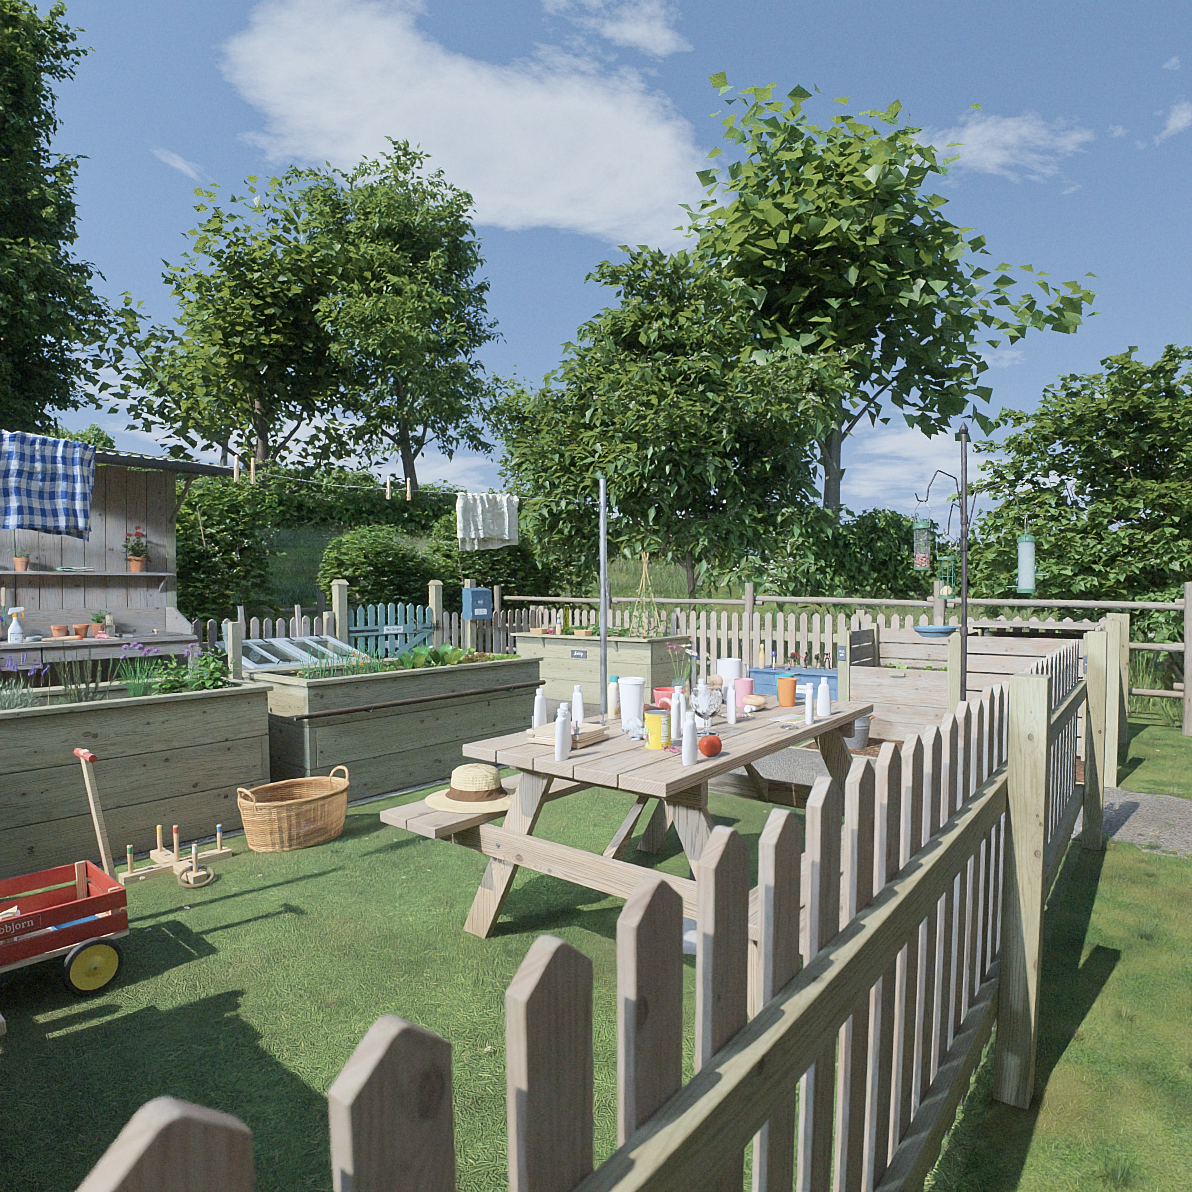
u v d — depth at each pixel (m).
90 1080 1.658
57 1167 1.378
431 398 21.467
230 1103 1.606
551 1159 0.477
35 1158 1.397
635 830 3.583
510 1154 0.468
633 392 8.838
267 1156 1.448
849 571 21.558
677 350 9.429
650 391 8.672
